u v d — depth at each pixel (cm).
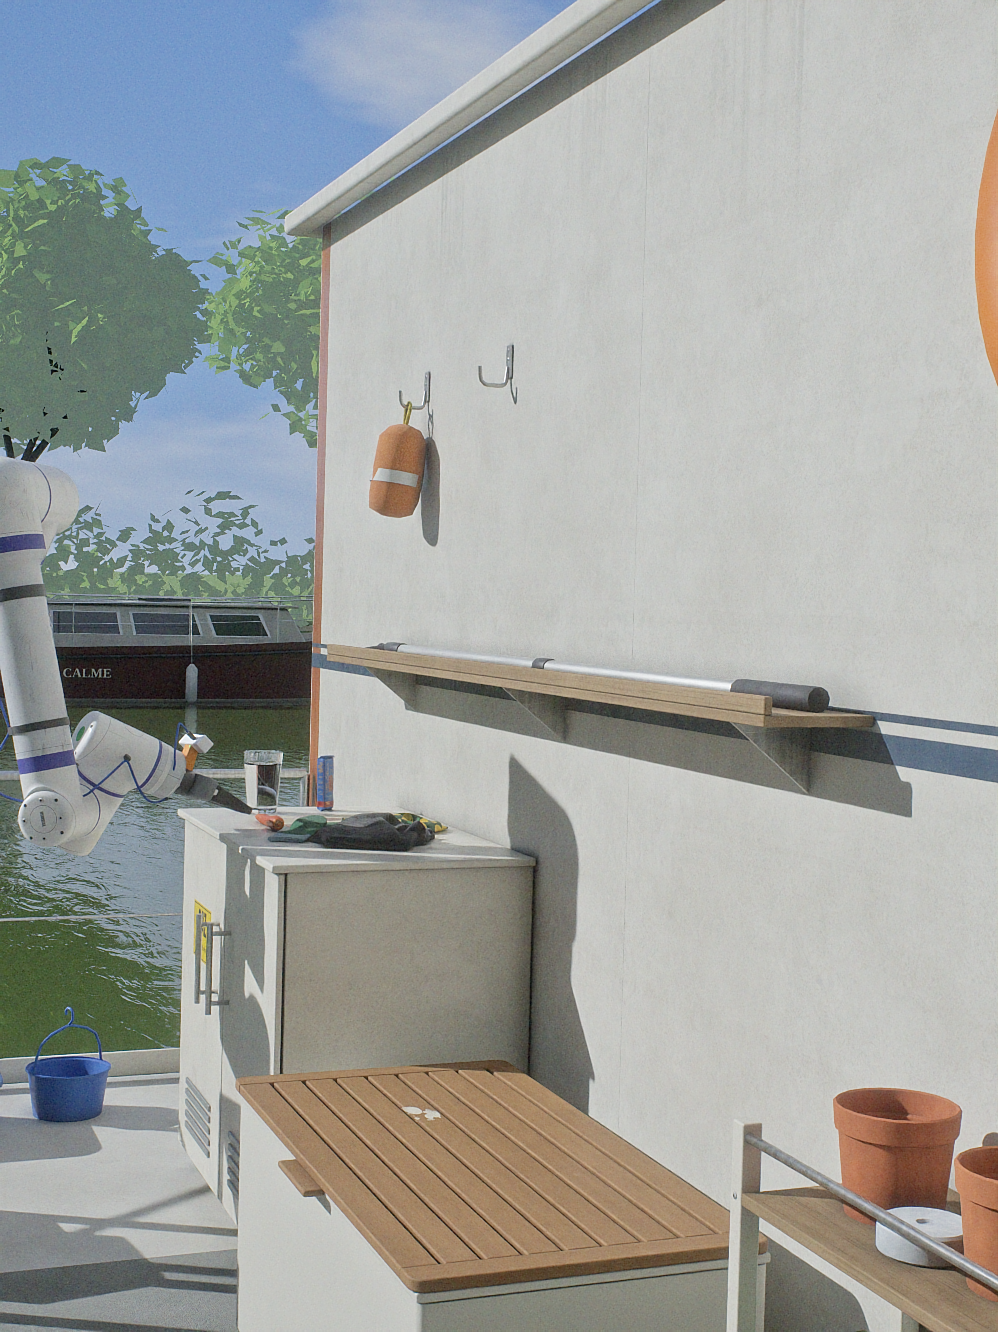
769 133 247.3
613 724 291.6
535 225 325.6
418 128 362.7
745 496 252.1
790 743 233.7
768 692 232.5
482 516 348.6
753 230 251.1
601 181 299.0
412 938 313.4
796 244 240.2
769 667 245.2
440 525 371.3
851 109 228.0
